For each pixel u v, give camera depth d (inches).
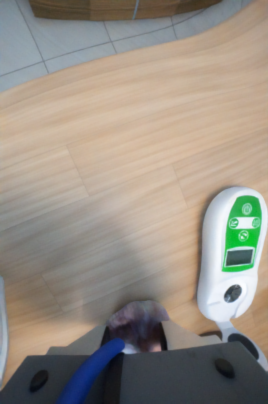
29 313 6.49
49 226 6.26
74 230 6.41
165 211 6.89
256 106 7.03
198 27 39.39
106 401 2.51
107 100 6.08
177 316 7.55
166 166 6.69
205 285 6.78
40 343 6.70
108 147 6.27
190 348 3.54
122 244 6.76
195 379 2.82
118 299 7.00
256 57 6.78
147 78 6.20
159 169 6.66
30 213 6.10
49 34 34.55
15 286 6.30
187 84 6.45
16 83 34.73
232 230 6.49
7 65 33.96
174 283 7.32
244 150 7.15
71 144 6.06
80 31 35.41
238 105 6.89
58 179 6.12
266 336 8.68
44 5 32.66
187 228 7.12
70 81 5.81
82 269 6.63
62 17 34.22
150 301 6.64
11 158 5.80
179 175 6.81
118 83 6.07
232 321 8.17
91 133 6.12
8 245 6.10
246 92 6.89
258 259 6.87
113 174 6.40
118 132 6.26
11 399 2.98
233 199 6.35
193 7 38.17
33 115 5.75
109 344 3.50
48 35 34.54
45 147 5.94
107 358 3.15
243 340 6.35
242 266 6.77
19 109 5.65
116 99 6.12
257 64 6.82
